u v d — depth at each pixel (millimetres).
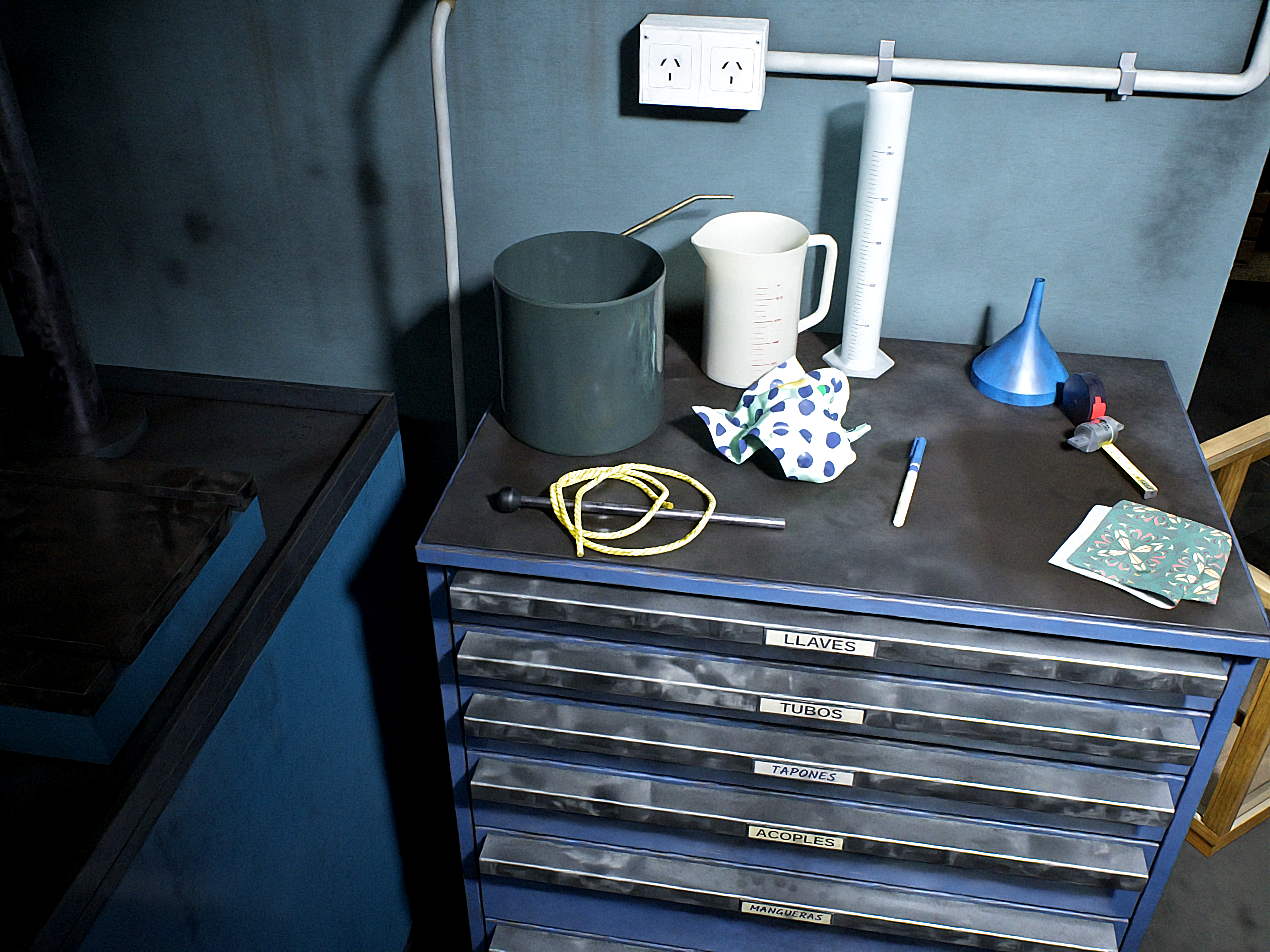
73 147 1430
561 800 1191
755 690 1065
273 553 1171
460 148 1348
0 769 945
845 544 1055
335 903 1341
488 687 1173
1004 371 1249
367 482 1308
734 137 1287
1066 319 1340
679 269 1386
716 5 1214
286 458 1307
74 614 976
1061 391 1254
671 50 1200
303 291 1489
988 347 1353
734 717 1133
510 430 1195
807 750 1115
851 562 1034
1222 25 1145
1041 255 1303
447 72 1301
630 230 1262
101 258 1513
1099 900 1190
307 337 1527
